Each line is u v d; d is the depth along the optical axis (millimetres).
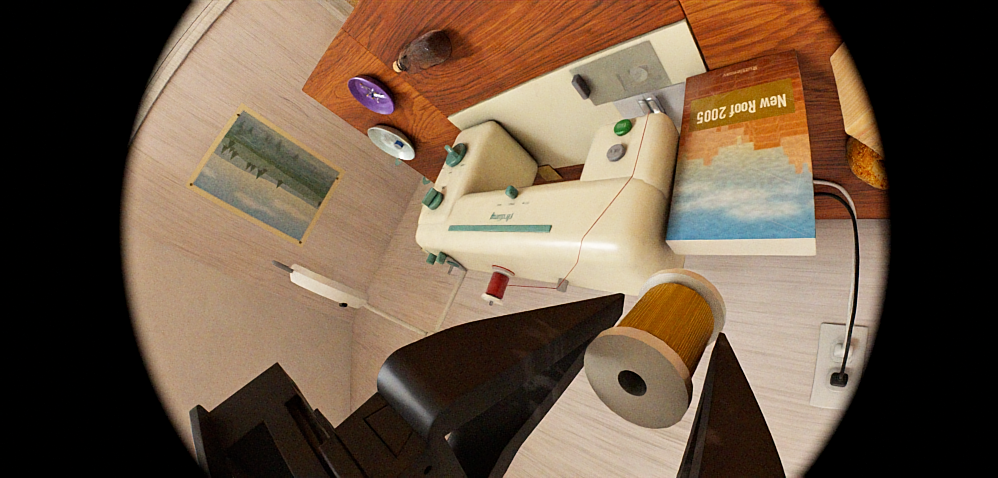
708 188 266
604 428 549
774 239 215
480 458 91
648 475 469
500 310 850
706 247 257
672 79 348
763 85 269
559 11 326
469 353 77
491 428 93
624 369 87
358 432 67
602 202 294
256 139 1161
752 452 54
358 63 521
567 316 96
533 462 601
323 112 1326
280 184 1222
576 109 447
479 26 379
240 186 1127
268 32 1166
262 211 1179
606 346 89
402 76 516
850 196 381
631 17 304
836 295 409
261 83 1164
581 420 583
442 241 464
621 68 361
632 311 102
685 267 587
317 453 67
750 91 276
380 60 498
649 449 487
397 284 1290
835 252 432
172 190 980
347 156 1397
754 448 55
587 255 290
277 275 1218
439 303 1043
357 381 1161
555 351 89
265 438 73
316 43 1293
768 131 250
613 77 377
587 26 331
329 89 627
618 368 89
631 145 305
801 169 220
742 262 524
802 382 394
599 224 285
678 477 75
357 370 1196
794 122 237
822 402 360
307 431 72
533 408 94
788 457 361
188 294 937
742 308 493
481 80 464
